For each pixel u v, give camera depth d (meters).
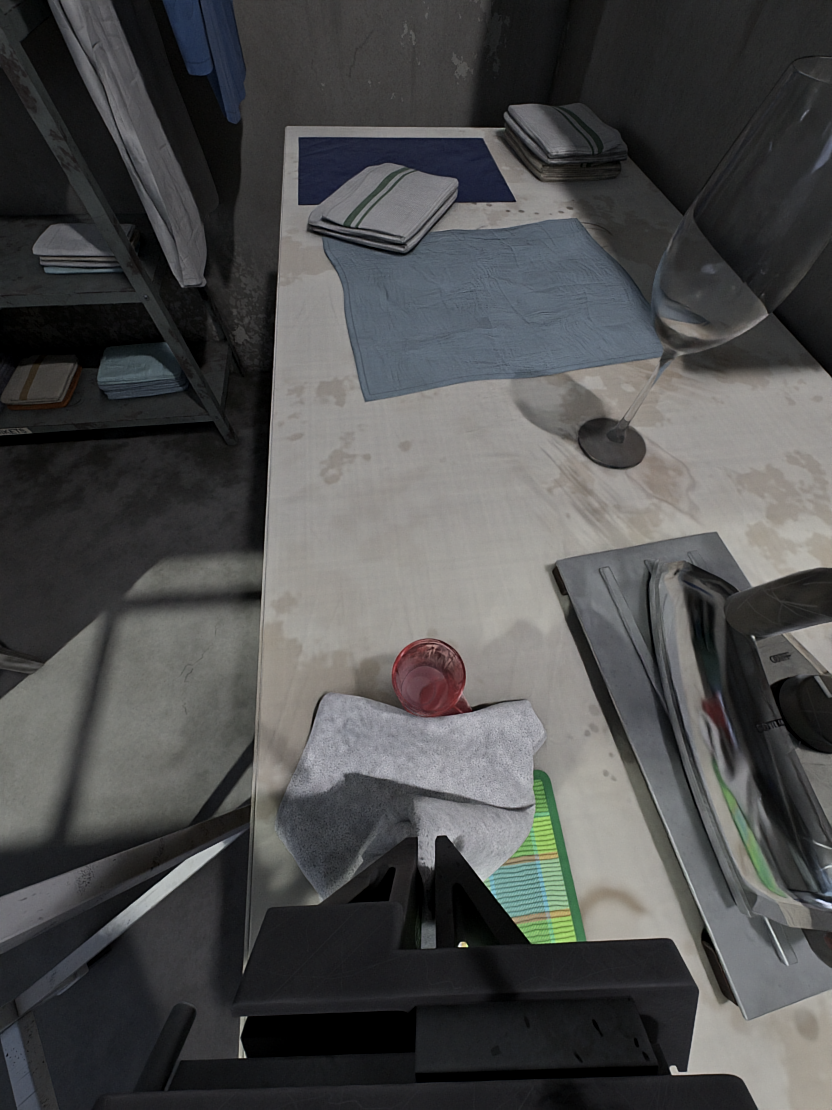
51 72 0.857
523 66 0.947
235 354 1.475
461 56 0.919
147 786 0.902
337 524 0.319
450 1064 0.061
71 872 0.327
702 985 0.200
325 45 0.877
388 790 0.221
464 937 0.115
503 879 0.213
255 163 1.032
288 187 0.592
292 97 0.939
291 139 0.676
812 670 0.206
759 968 0.193
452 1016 0.066
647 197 0.630
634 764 0.246
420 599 0.291
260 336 1.446
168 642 1.056
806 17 0.444
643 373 0.424
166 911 0.803
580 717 0.257
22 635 1.048
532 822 0.212
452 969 0.071
